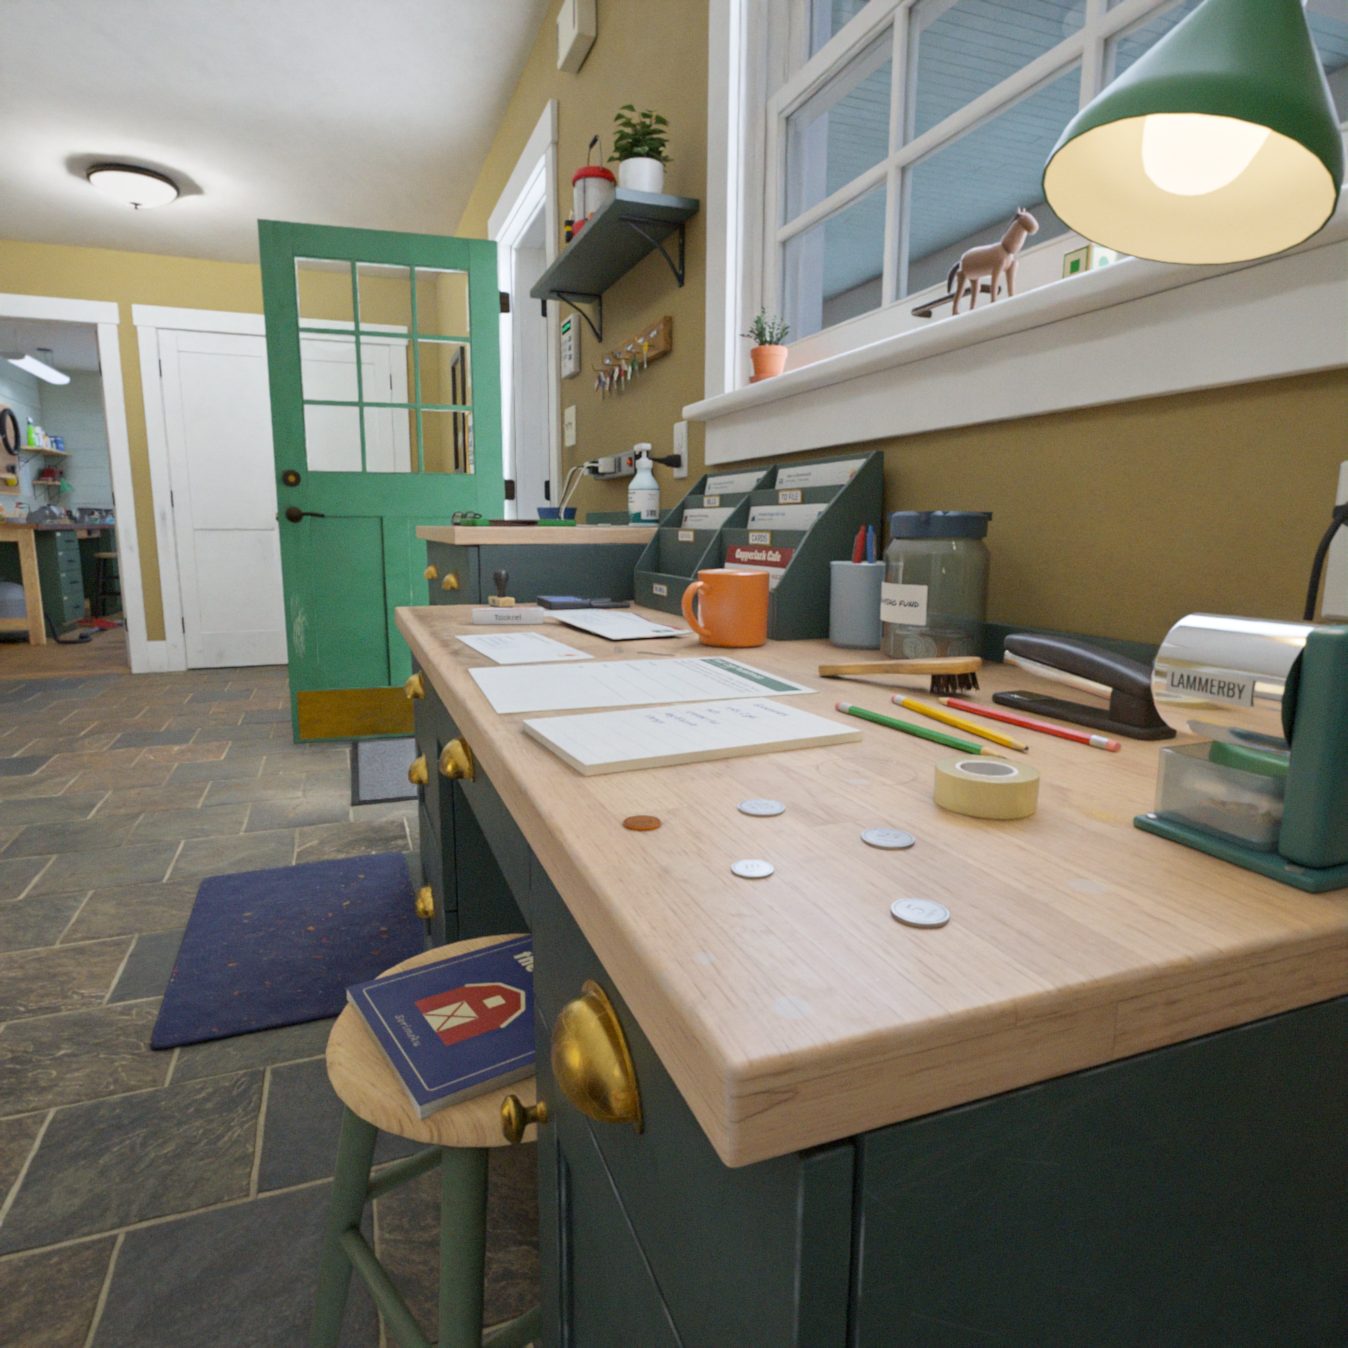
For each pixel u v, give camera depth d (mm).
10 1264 1063
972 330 901
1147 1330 314
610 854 381
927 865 370
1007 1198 276
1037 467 894
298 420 3345
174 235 4641
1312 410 641
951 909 328
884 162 1182
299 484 3382
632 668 870
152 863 2317
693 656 959
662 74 1783
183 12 2616
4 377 7741
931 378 1019
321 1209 1150
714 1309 316
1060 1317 295
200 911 2016
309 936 1896
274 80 3015
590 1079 398
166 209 4257
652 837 402
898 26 1138
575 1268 573
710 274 1575
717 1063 237
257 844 2462
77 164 3727
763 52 1455
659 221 1697
